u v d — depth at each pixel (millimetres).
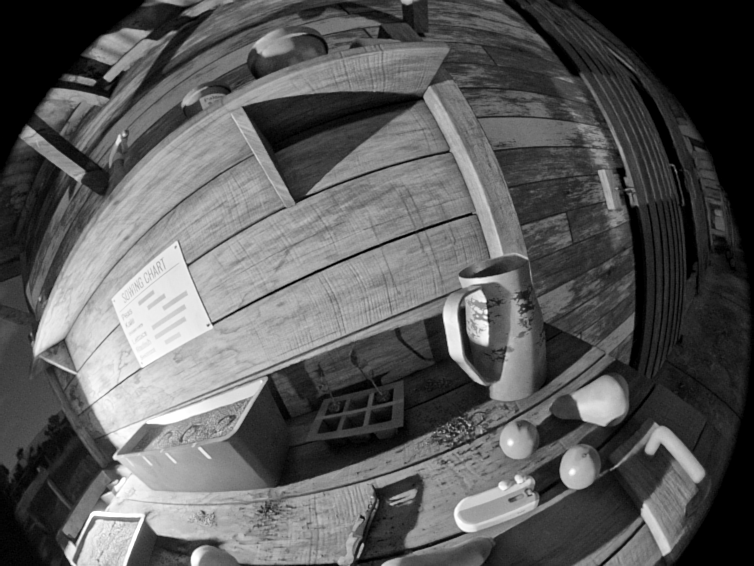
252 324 470
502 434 247
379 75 241
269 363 499
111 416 535
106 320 434
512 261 341
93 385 494
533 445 213
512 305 279
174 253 408
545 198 455
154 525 278
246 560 213
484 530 176
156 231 388
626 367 229
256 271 438
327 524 257
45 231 313
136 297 426
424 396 441
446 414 373
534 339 286
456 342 288
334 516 268
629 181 370
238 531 268
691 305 629
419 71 240
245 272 437
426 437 346
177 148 220
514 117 381
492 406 340
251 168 373
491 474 238
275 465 368
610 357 268
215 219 398
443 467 282
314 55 202
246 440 320
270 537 250
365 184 401
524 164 427
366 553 202
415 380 501
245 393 458
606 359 272
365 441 389
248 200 394
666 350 628
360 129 363
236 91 187
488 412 333
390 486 288
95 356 463
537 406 291
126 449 394
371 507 254
